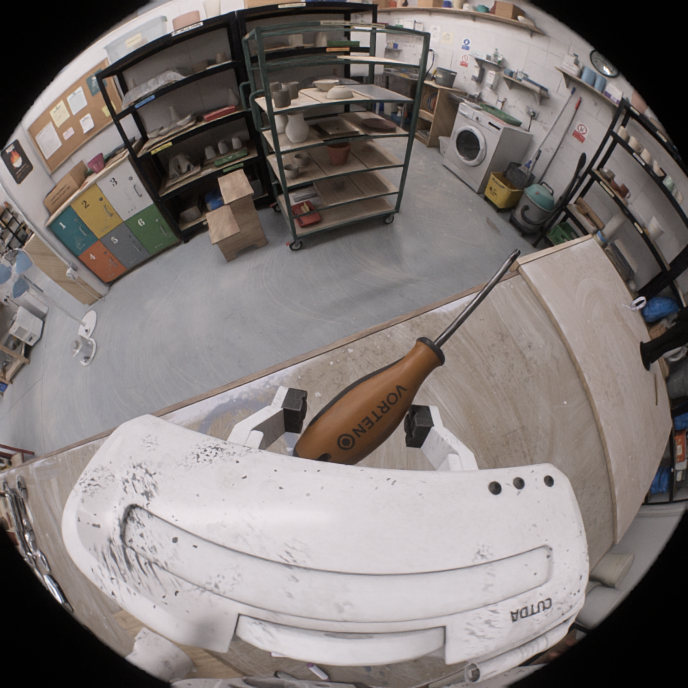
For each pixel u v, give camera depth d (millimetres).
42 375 1294
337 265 1640
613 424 337
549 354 435
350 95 844
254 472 70
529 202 1525
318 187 1540
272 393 416
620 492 254
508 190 1634
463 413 397
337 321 1479
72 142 606
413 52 1747
